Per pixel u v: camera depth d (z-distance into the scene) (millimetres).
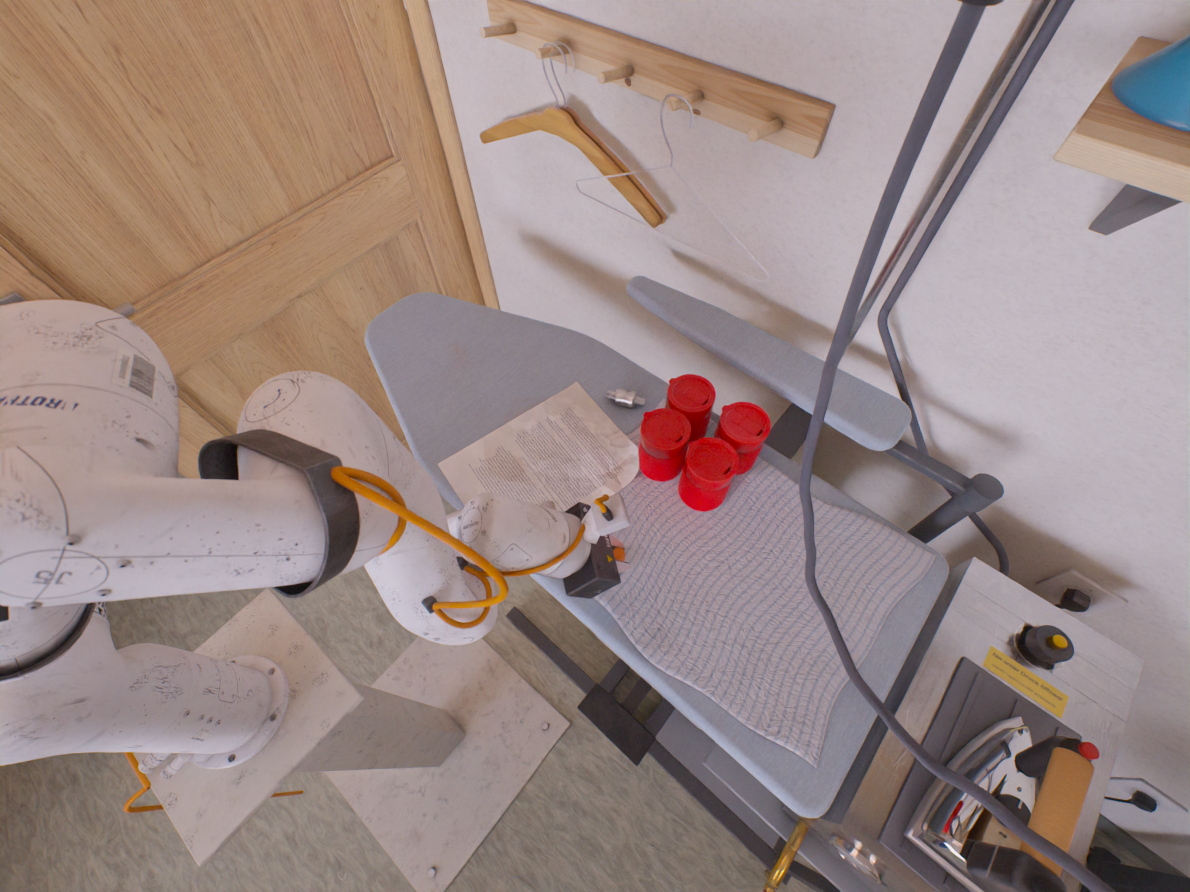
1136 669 699
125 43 742
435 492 450
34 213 760
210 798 592
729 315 848
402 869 1273
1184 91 354
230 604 1642
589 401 890
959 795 588
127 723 450
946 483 714
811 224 747
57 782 1397
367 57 993
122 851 1315
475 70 992
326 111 997
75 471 219
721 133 746
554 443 847
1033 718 667
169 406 290
